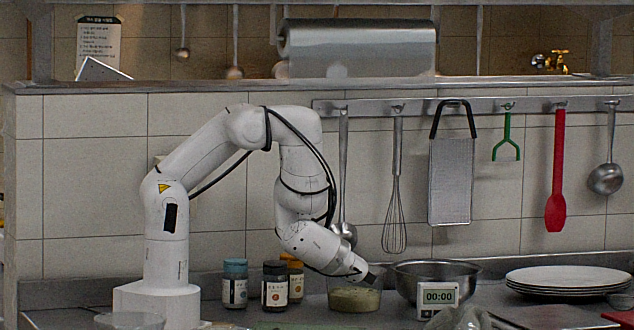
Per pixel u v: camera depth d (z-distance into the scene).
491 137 3.623
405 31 3.423
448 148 3.552
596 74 3.739
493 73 6.469
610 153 3.683
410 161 3.568
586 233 3.737
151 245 3.126
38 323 3.225
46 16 3.308
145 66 6.009
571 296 3.461
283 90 3.446
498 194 3.649
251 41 6.126
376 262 3.566
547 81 3.644
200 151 3.236
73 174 3.330
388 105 3.525
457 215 3.581
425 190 3.590
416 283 3.393
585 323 3.143
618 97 3.704
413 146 3.565
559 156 3.638
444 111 3.570
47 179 3.314
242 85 3.416
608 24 3.725
